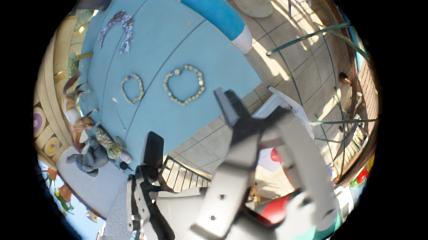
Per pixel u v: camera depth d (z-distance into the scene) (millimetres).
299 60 454
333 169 1058
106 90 168
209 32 107
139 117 195
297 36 359
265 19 367
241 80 137
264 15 330
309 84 519
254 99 676
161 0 74
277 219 144
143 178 57
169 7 84
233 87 144
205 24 100
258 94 652
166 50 124
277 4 259
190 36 111
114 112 200
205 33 108
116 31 96
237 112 56
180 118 183
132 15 82
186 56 128
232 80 139
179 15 93
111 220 185
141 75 146
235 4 337
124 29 96
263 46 478
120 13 73
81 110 238
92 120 239
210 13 144
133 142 249
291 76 479
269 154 454
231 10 145
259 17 358
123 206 341
